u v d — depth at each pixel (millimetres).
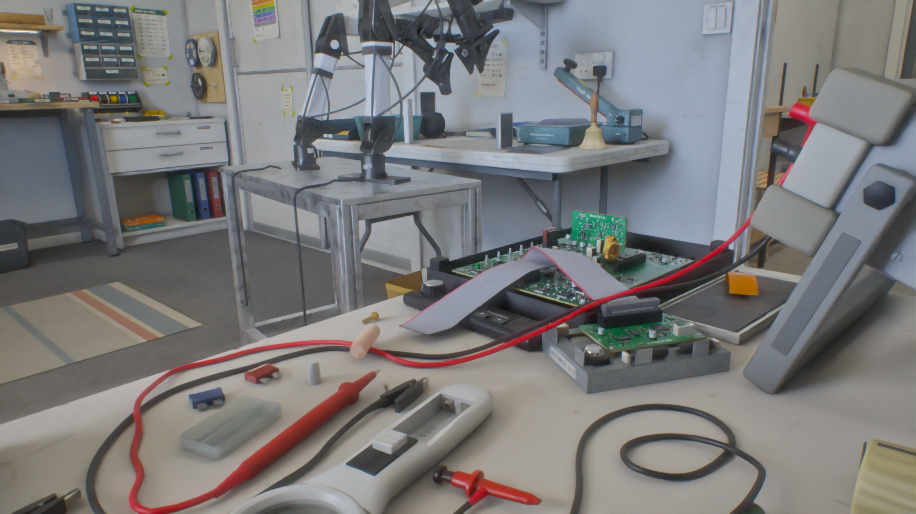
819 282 346
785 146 388
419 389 385
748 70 1812
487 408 352
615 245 589
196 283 3097
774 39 3615
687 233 2065
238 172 1842
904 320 492
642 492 292
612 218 633
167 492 299
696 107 1958
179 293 2948
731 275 548
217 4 3883
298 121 1931
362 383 385
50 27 3527
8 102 3150
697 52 1921
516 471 310
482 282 525
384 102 1573
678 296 532
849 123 333
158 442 342
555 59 2280
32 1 3625
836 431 339
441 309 496
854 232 329
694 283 461
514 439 338
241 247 1895
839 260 336
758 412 360
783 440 332
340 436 339
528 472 309
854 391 382
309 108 1894
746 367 387
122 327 2523
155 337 2413
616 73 2123
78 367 2171
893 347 443
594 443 332
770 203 370
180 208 4164
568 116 2292
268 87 3744
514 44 2394
